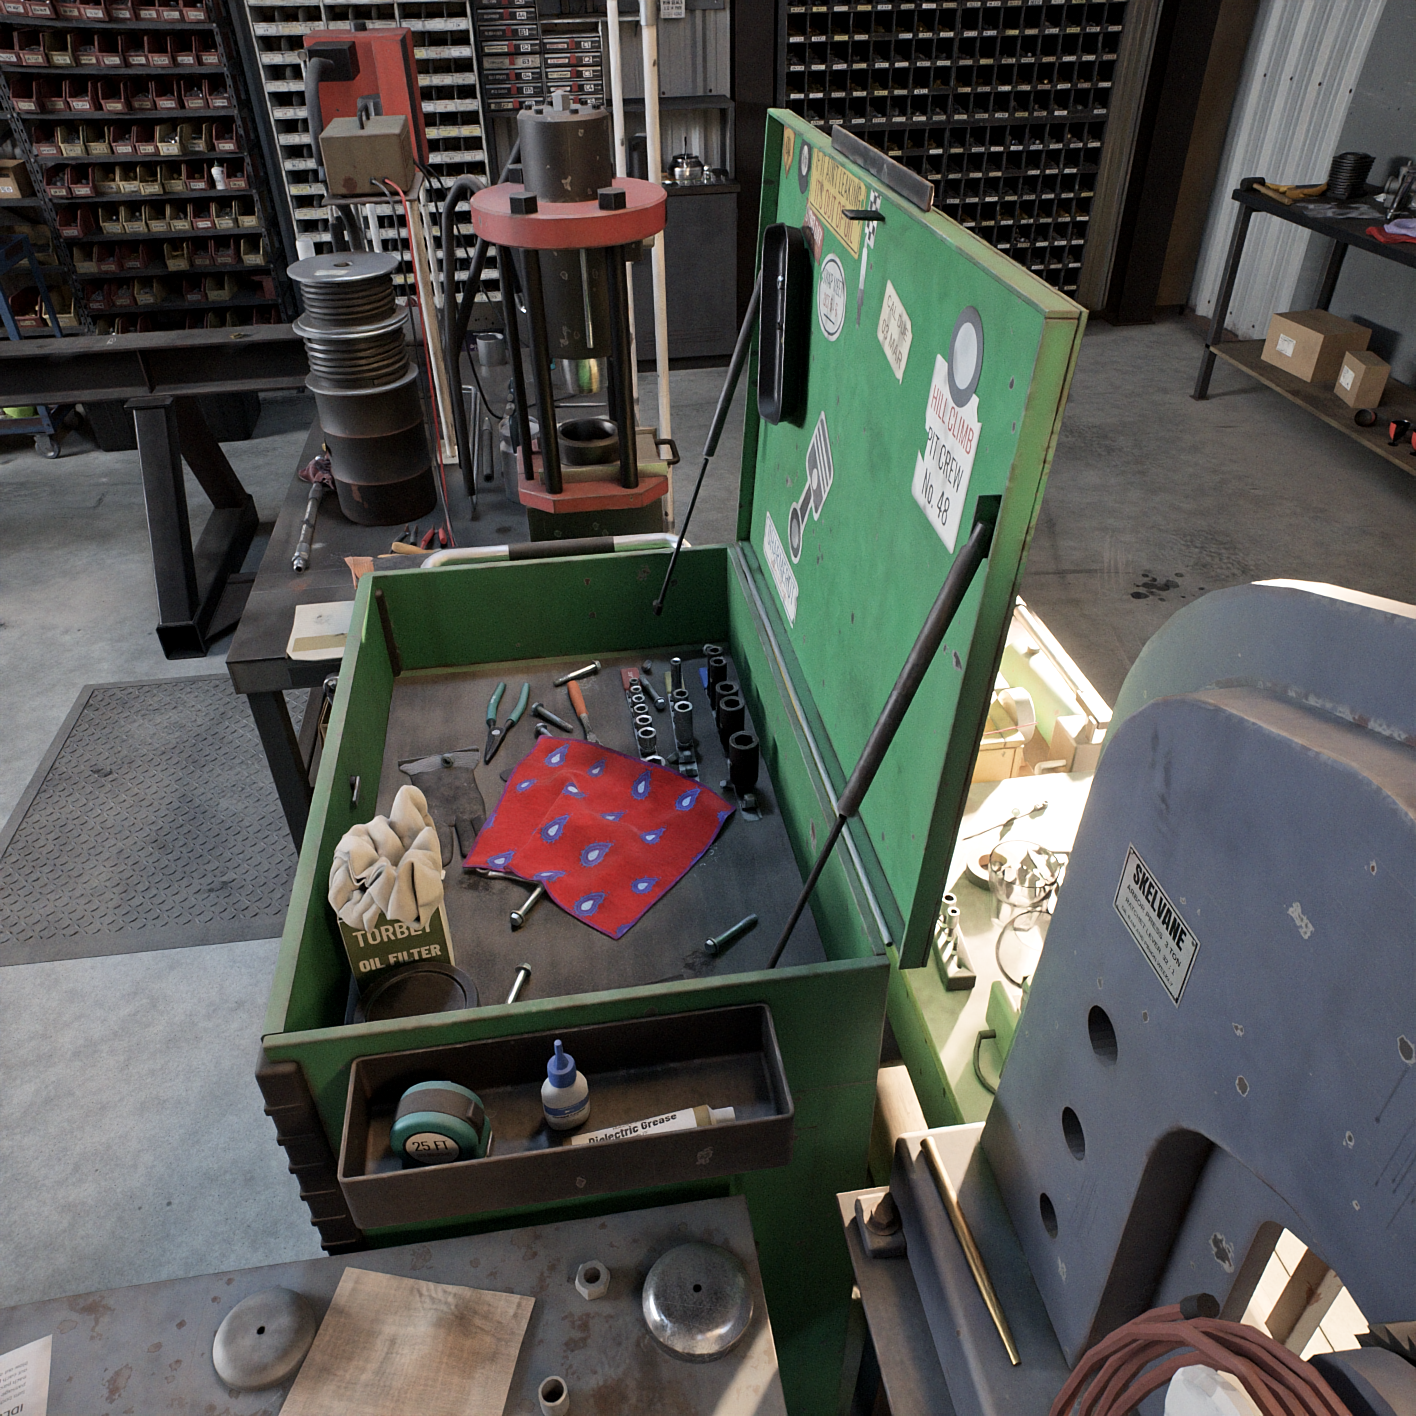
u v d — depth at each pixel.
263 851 2.855
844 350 1.160
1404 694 0.500
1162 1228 0.754
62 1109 2.252
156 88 4.868
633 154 5.266
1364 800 0.474
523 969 1.209
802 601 1.382
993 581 0.773
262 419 5.346
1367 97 4.841
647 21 1.908
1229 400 5.330
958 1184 1.001
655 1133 0.902
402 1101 0.936
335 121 2.220
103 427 4.972
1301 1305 1.489
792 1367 1.442
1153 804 0.651
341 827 1.256
